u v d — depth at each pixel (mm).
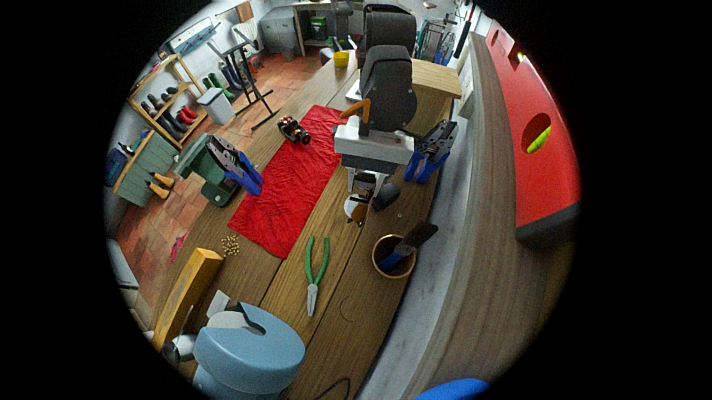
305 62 2351
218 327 208
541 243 71
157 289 1148
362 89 192
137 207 1511
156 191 1453
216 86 1928
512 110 119
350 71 702
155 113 1323
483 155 110
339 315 352
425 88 371
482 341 65
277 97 2009
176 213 1446
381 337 328
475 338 67
